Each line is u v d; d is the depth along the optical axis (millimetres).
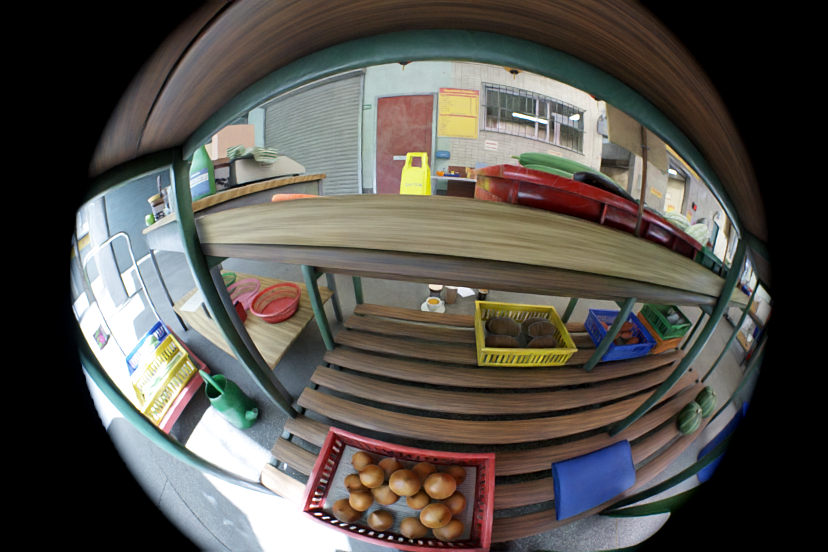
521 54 66
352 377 629
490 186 240
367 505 231
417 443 543
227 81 58
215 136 438
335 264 180
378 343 782
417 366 693
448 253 163
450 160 2825
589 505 154
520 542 168
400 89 2318
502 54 70
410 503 259
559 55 58
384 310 971
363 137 2784
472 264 161
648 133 82
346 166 3039
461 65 1981
